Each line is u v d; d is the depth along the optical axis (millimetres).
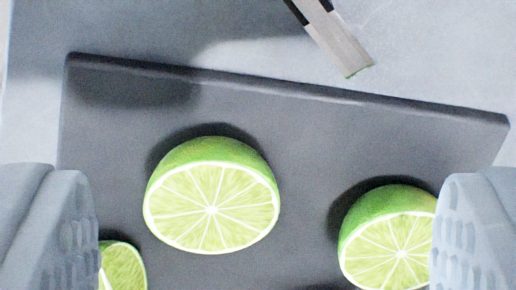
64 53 304
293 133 323
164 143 324
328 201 348
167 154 305
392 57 312
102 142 322
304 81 317
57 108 320
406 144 330
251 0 293
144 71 302
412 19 301
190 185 297
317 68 314
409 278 337
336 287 386
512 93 325
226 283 380
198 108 313
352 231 318
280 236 361
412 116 320
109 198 342
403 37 306
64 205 82
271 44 306
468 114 324
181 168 292
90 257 91
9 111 320
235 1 293
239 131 321
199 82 306
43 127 326
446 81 320
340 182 342
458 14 300
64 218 82
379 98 319
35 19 293
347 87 320
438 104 325
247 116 317
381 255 327
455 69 316
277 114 317
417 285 341
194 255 367
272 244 364
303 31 303
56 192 83
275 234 360
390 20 301
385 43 307
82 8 291
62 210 81
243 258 369
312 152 330
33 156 336
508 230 77
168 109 313
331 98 314
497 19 302
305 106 315
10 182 84
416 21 301
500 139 330
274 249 366
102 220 350
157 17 296
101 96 307
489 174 87
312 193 345
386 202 318
